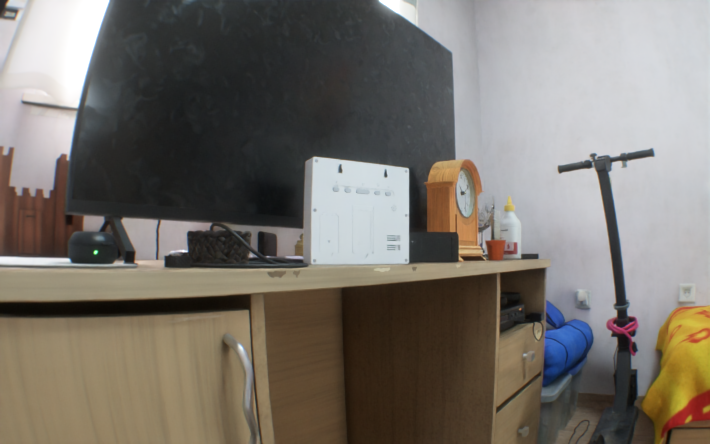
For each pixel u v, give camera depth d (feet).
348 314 3.896
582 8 6.161
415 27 3.415
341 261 2.090
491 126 7.158
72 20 1.695
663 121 5.494
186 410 1.109
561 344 4.849
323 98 2.514
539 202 6.664
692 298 5.181
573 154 6.349
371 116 2.908
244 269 1.309
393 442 3.578
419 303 3.474
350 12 2.706
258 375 1.368
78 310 1.960
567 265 6.375
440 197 3.051
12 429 0.583
